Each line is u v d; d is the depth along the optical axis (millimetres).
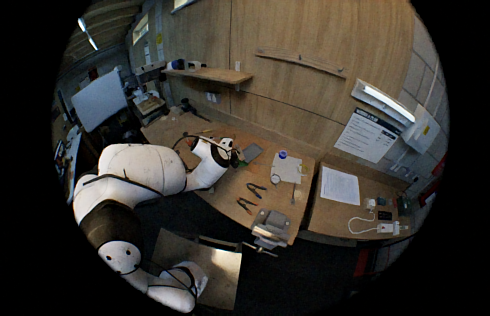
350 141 552
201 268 243
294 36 451
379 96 314
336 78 454
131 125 2101
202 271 228
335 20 308
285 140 791
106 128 1654
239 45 610
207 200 494
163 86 1375
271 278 470
